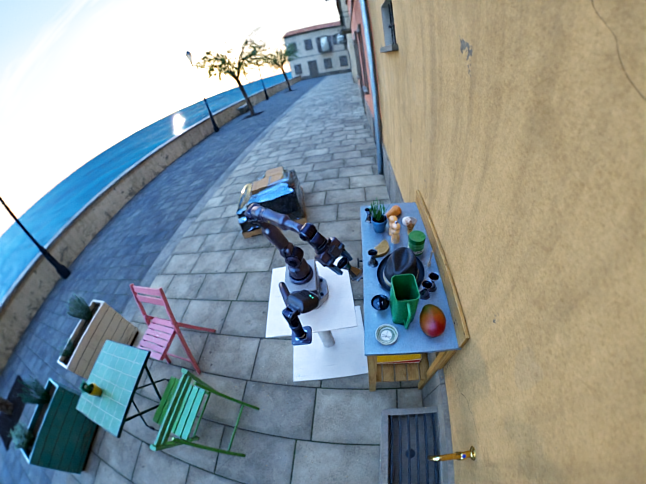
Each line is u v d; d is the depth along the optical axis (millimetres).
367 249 1320
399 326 955
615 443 119
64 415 1078
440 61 709
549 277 348
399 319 930
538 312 380
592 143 202
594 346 214
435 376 1104
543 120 301
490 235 603
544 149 321
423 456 935
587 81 171
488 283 628
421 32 797
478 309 698
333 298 1285
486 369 603
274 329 1208
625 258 168
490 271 614
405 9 891
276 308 1305
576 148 238
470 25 424
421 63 931
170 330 1623
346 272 1401
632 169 141
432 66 805
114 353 1228
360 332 1841
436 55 727
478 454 537
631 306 154
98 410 915
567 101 227
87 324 1673
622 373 149
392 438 961
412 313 896
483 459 497
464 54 519
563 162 277
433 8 591
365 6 1917
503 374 498
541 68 257
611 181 181
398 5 979
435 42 693
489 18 336
